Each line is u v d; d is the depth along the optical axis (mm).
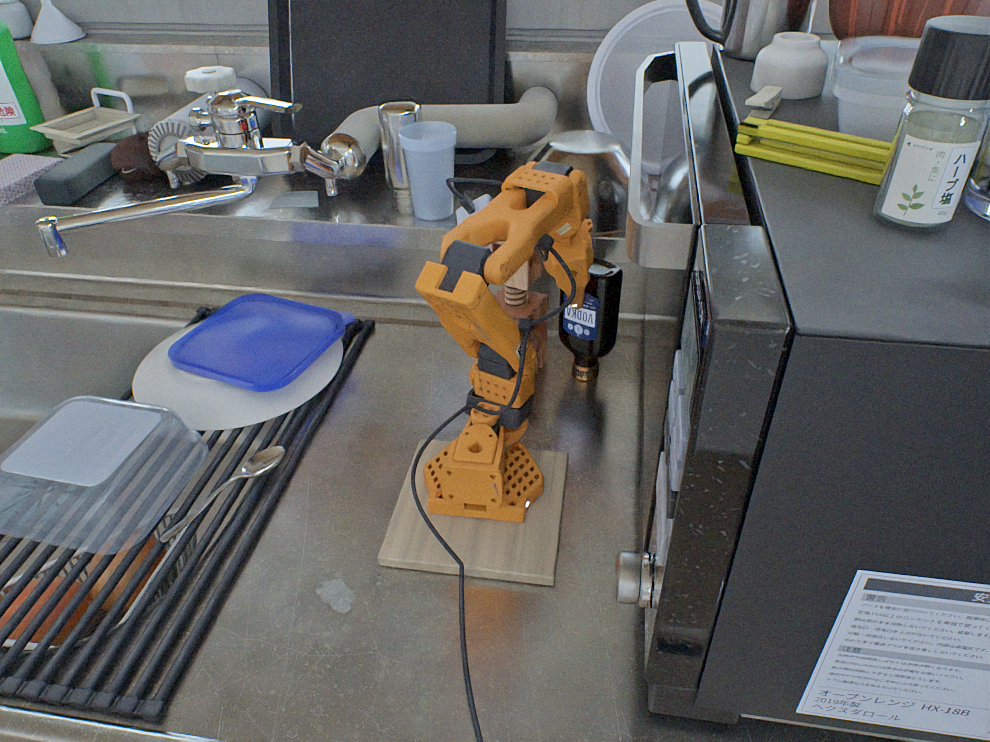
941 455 329
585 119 1055
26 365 1031
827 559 380
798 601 404
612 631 565
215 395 768
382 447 739
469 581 606
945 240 362
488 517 640
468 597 593
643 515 585
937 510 348
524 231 554
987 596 376
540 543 621
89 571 723
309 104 1066
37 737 503
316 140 1076
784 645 429
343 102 1059
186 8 1122
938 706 439
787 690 456
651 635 455
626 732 503
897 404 316
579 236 678
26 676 540
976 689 423
